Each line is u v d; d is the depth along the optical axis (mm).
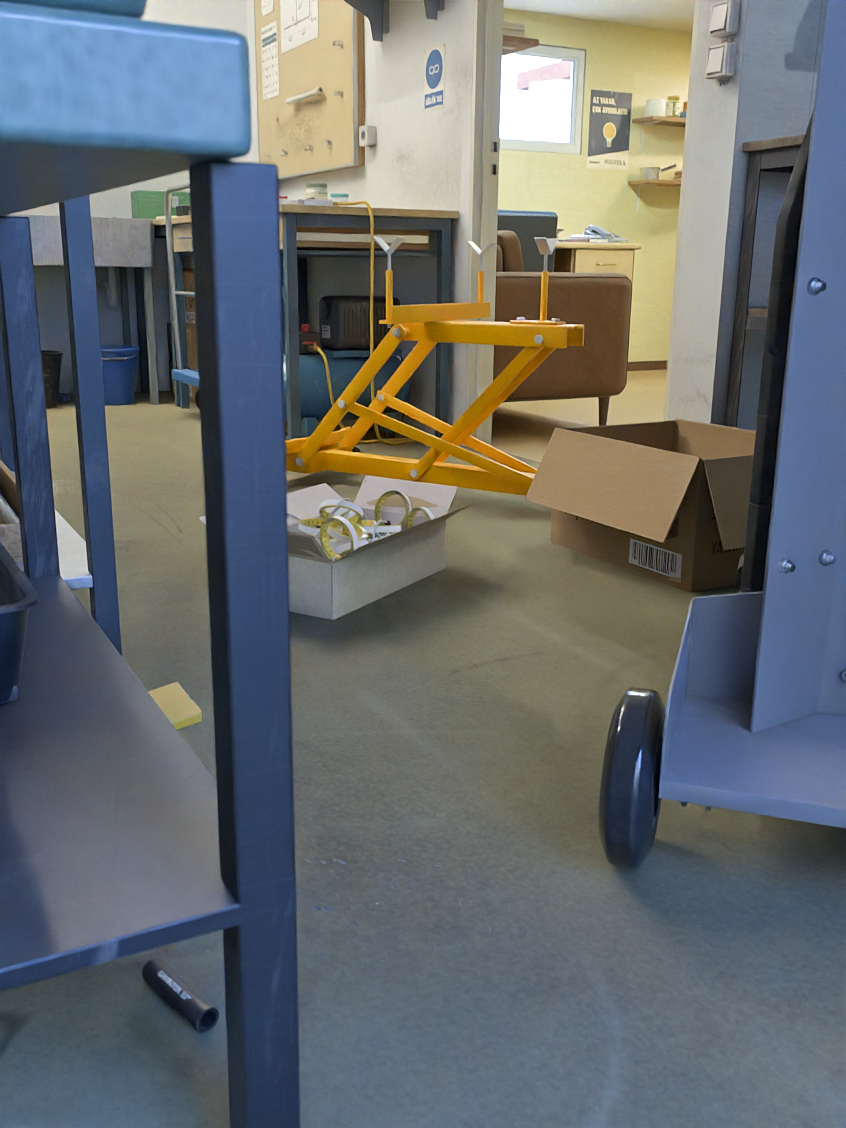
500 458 2945
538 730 1478
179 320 4523
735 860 1159
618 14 5977
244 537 630
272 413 620
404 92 3966
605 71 6228
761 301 2739
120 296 5278
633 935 1026
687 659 1238
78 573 1591
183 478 3217
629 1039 889
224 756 678
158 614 1956
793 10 2567
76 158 580
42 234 4499
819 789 1046
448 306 2895
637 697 1106
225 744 673
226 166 575
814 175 1022
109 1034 889
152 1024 901
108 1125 797
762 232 2686
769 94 2594
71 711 985
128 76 524
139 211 5031
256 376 610
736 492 2077
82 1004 925
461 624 1917
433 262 3921
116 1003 926
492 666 1715
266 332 607
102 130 525
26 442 1362
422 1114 808
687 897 1089
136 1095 825
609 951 1002
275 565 644
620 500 2187
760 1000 938
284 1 4709
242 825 676
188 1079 841
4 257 1301
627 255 5902
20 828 781
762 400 1262
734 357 2703
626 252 5894
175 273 4468
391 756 1394
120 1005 923
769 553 1117
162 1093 827
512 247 4006
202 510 2796
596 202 6410
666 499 2086
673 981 961
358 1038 886
